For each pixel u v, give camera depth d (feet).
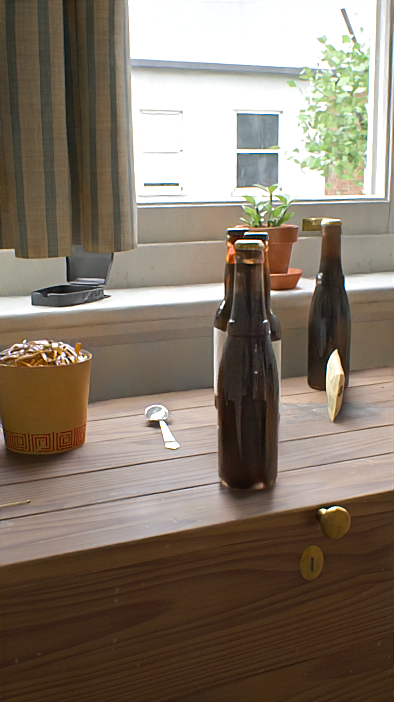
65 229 3.432
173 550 2.510
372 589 2.930
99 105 3.507
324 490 2.829
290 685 2.848
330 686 2.922
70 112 3.825
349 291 4.652
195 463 3.106
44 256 3.405
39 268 4.473
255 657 2.767
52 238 3.403
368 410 3.772
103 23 3.453
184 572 2.600
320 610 2.849
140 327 4.239
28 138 3.312
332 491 2.819
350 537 2.852
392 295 4.771
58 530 2.523
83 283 4.338
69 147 3.844
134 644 2.568
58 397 3.171
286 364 4.707
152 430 3.512
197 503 2.724
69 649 2.479
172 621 2.611
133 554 2.456
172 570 2.581
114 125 3.567
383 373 4.484
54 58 3.297
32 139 3.315
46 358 3.158
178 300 4.249
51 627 2.443
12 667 2.412
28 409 3.165
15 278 4.429
